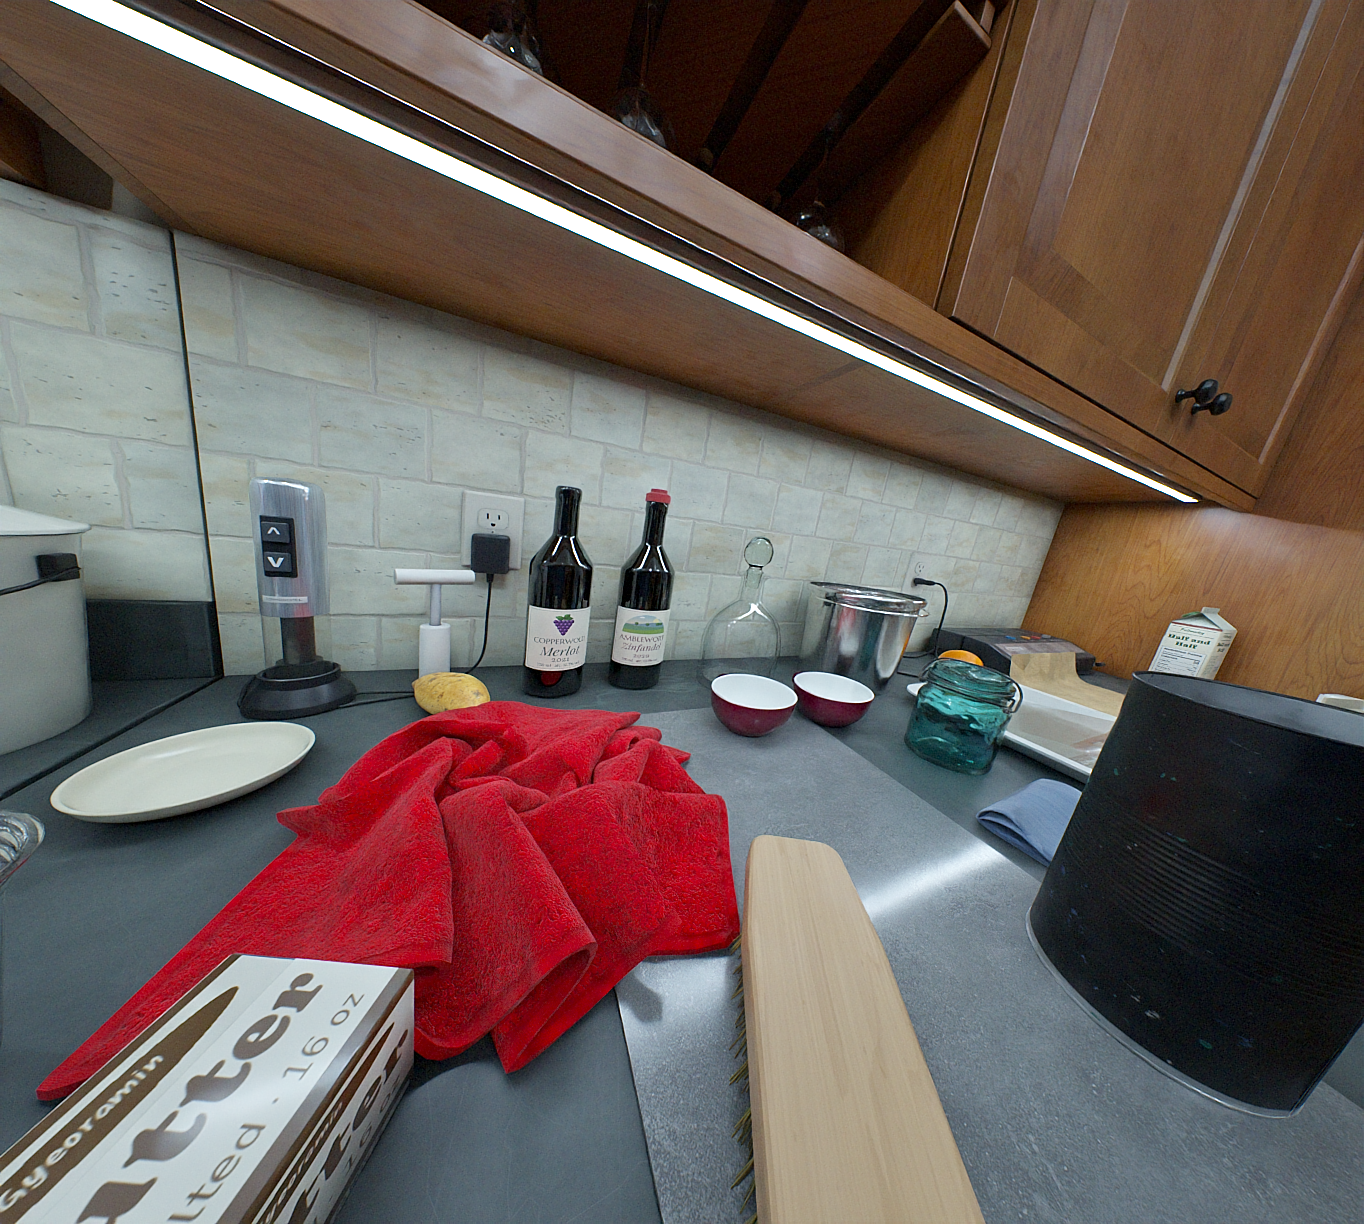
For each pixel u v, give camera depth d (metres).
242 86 0.210
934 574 0.911
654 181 0.219
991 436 0.610
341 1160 0.114
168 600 0.402
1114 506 0.981
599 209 0.258
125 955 0.174
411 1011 0.138
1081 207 0.362
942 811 0.347
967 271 0.325
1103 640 0.986
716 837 0.273
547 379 0.485
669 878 0.239
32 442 0.341
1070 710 0.620
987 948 0.224
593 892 0.196
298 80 0.195
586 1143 0.137
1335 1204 0.143
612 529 0.569
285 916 0.194
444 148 0.222
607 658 0.621
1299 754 0.148
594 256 0.310
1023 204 0.331
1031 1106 0.159
